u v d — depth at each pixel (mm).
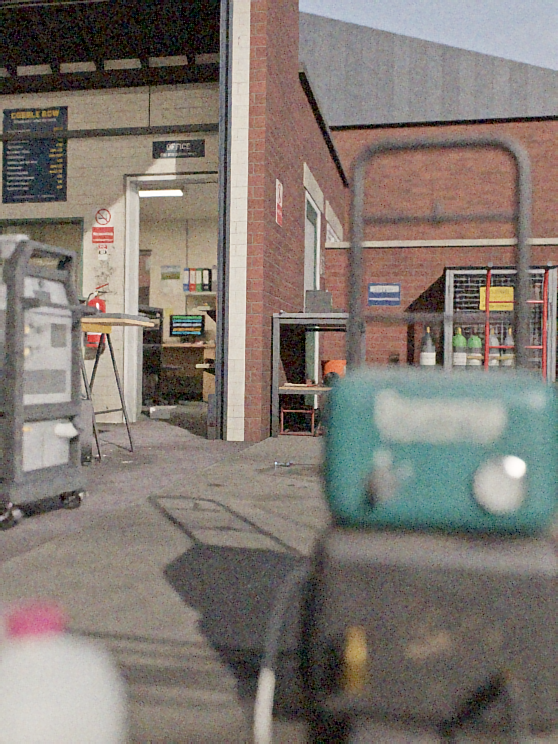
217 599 1535
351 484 861
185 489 2859
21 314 2126
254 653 1246
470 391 839
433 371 877
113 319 3595
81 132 5899
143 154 5853
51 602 1500
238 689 1113
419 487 845
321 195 7210
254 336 4665
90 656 647
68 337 2395
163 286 9839
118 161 5894
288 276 5559
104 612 1445
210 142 5747
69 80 5863
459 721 832
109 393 5923
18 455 2127
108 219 5910
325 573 860
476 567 825
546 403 825
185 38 5566
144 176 5854
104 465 3484
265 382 4794
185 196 8440
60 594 1552
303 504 2590
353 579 851
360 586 849
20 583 1624
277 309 5154
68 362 2397
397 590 841
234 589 1605
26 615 637
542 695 812
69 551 1903
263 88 4643
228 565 1794
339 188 8865
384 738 832
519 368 1112
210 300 9717
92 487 2872
